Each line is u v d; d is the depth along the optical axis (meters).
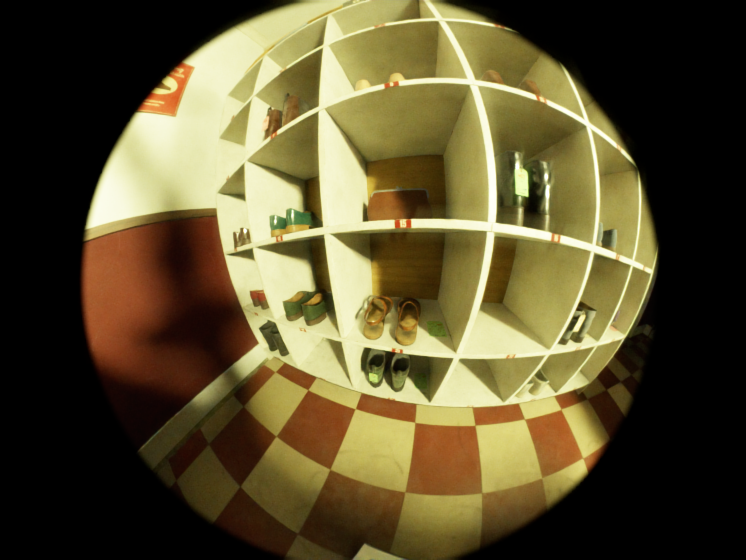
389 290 0.688
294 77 0.160
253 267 0.694
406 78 0.207
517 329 0.338
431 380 0.506
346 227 0.285
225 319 0.551
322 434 0.400
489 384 0.436
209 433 0.219
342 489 0.190
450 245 0.443
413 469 0.251
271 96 0.209
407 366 0.524
